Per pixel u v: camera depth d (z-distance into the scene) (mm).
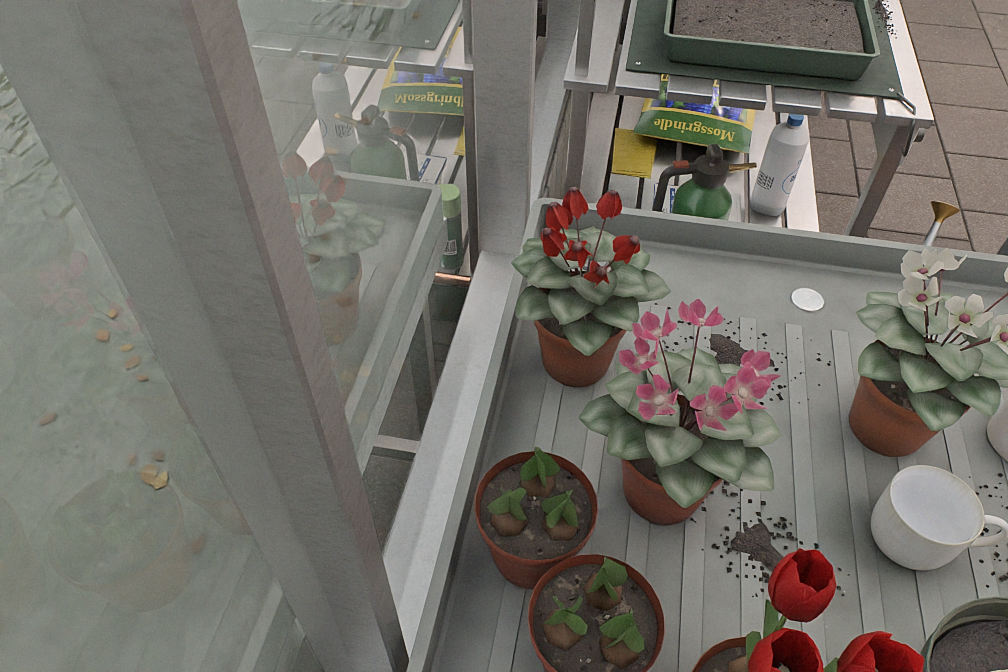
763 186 1836
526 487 766
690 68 1332
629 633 644
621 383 778
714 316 715
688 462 739
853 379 982
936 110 2727
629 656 656
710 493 874
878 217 2347
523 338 1026
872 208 1404
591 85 1312
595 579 664
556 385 973
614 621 639
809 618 529
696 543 835
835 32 1336
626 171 1994
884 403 841
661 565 820
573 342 837
